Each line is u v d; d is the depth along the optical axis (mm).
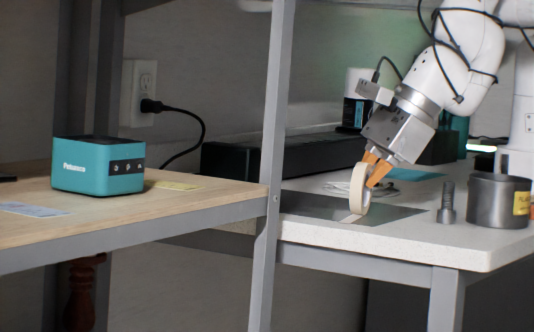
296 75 3023
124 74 2400
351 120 3072
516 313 3306
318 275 3255
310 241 2115
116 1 2253
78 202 1773
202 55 2657
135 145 1850
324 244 2105
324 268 2127
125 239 1712
